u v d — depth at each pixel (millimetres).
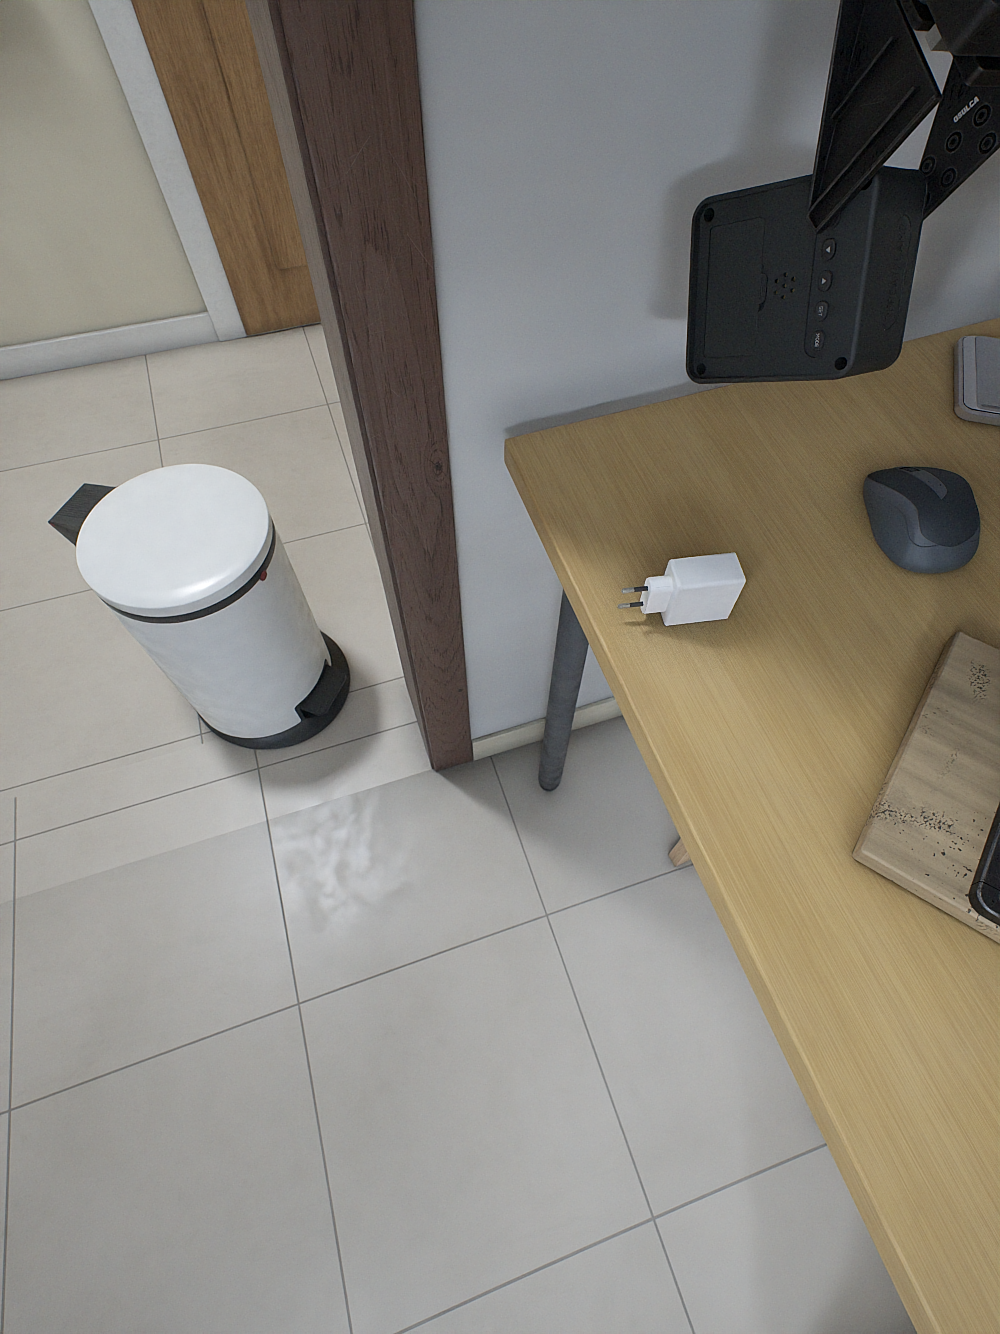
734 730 494
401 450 641
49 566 1508
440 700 1058
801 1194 979
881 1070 394
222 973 1114
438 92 436
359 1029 1075
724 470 618
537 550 842
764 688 511
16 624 1436
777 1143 1007
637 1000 1094
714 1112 1024
